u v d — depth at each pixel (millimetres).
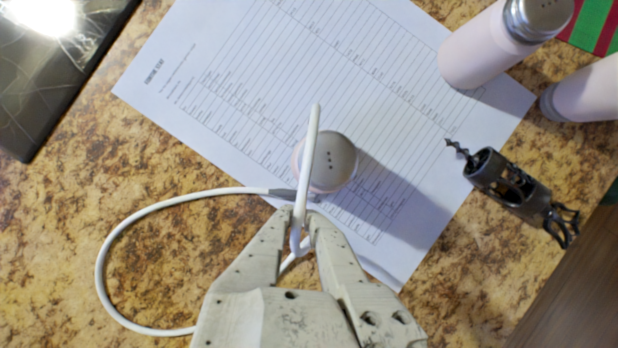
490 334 318
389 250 312
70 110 298
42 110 292
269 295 94
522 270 318
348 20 306
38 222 299
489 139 314
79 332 302
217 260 306
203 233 305
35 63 291
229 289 102
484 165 278
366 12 306
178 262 305
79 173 299
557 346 1282
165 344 306
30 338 301
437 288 315
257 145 305
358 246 311
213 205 305
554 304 1278
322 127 307
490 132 314
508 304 318
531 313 1275
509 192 313
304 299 94
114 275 303
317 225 148
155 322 305
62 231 300
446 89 311
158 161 302
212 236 305
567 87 274
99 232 301
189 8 300
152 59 299
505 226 317
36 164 298
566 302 1279
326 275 130
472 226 315
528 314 1274
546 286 1275
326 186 199
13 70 290
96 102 299
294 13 304
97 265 296
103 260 300
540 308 1276
